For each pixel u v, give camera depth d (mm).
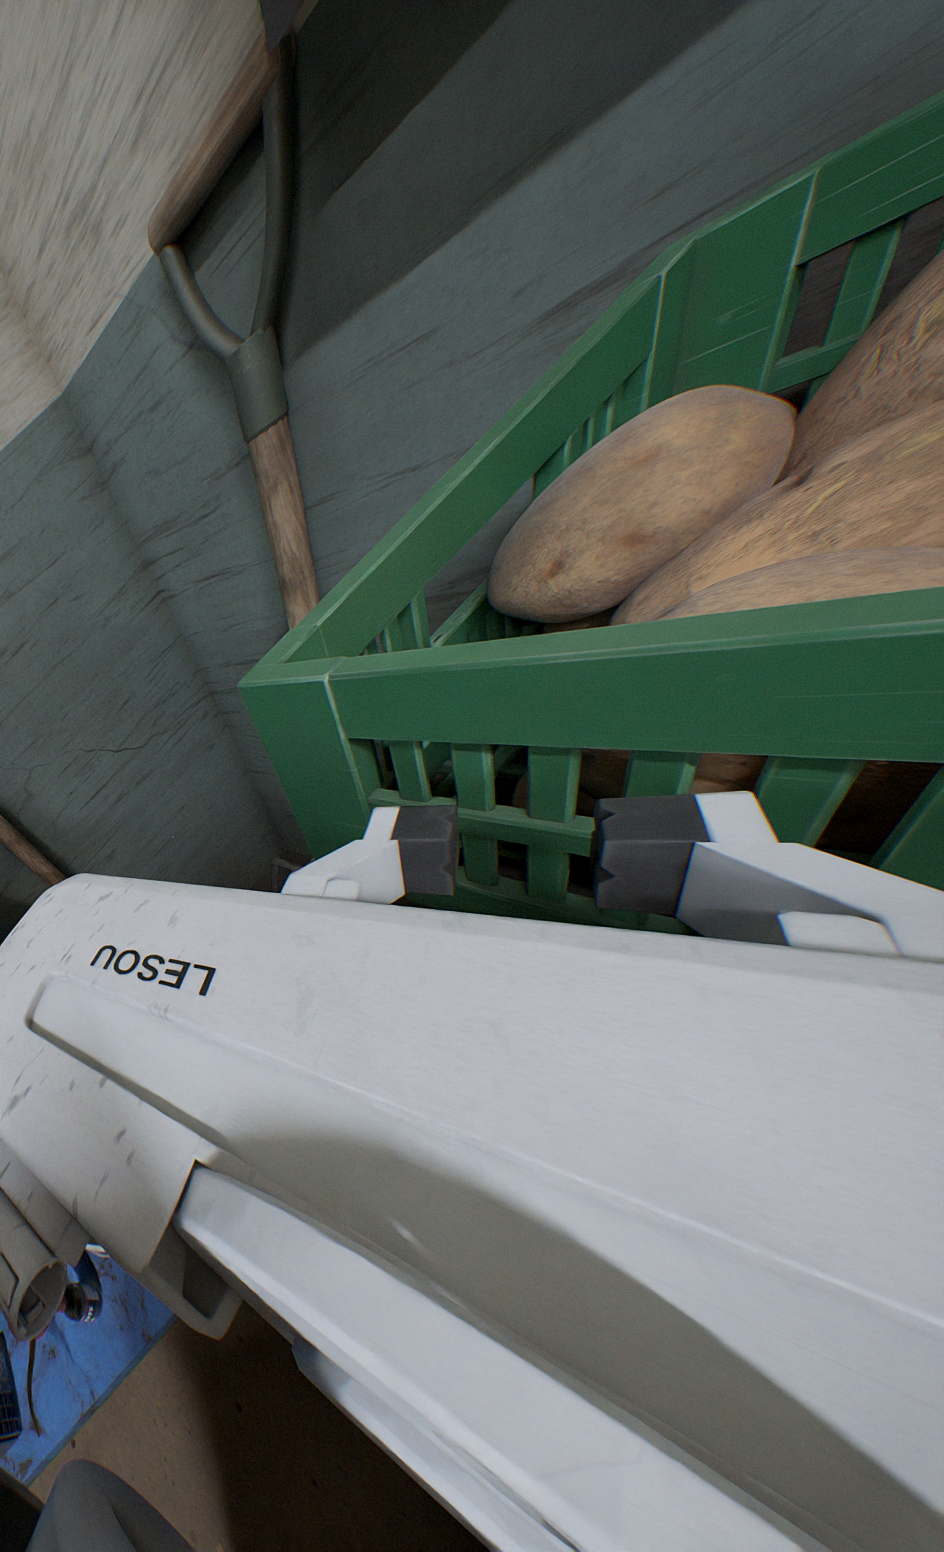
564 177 228
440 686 111
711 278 172
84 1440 687
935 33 162
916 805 72
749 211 159
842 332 165
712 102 194
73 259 410
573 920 139
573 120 216
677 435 128
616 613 149
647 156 211
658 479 129
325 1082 55
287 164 274
